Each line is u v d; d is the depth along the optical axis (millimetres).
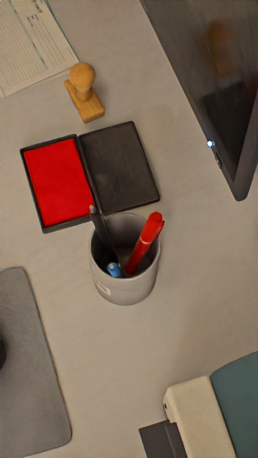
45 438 889
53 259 968
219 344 933
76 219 969
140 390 913
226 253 972
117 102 1044
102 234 876
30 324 935
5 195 997
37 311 941
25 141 1023
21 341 928
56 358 926
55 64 1061
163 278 961
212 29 750
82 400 909
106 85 1053
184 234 980
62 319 942
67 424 895
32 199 995
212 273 963
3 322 936
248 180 833
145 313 945
